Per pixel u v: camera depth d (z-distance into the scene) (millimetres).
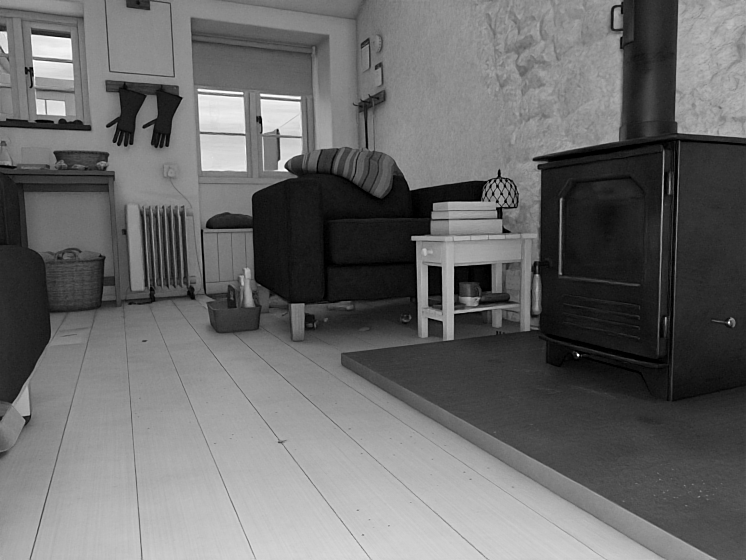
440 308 2203
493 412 1245
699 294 1301
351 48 4247
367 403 1454
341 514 897
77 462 1120
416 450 1146
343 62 4230
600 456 1002
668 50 1403
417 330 2438
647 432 1110
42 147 3474
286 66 4370
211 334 2442
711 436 1083
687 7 1753
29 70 3629
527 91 2523
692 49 1735
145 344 2258
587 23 2094
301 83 4427
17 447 1204
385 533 840
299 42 4326
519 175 2571
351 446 1173
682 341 1290
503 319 2671
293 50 4350
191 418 1366
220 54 4163
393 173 2896
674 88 1426
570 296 1507
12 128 3403
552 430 1131
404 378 1535
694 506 821
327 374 1746
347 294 2297
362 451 1146
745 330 1382
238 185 4409
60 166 3219
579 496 899
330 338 2303
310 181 2198
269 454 1140
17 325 973
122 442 1221
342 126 4267
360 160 2791
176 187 3814
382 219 2330
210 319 2646
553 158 1545
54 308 3191
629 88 1451
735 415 1196
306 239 2203
